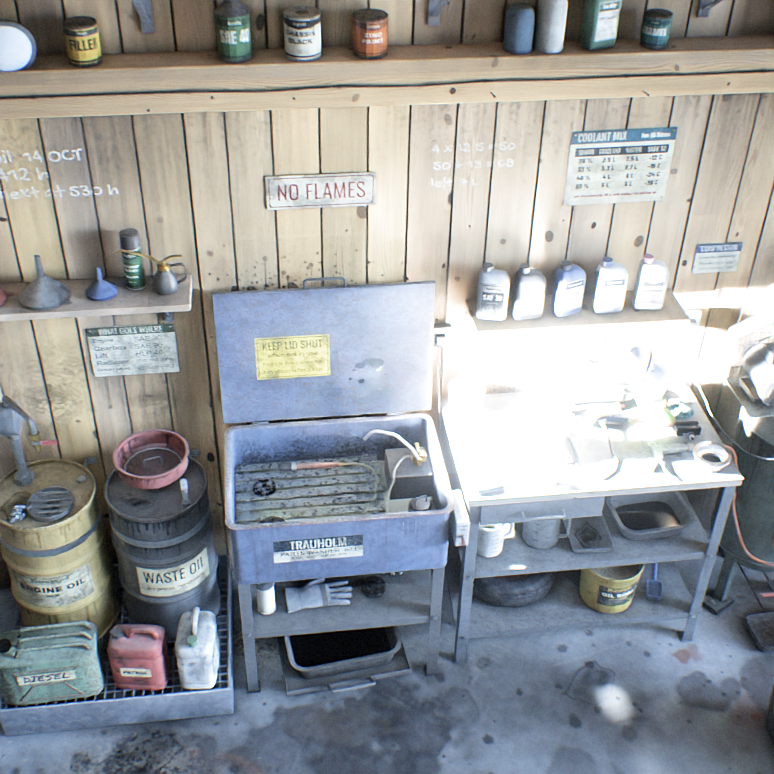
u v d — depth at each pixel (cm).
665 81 323.6
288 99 311.5
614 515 393.6
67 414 385.9
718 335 403.6
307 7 306.6
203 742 377.2
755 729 385.3
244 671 402.4
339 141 336.2
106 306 339.8
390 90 313.9
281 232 352.9
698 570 448.4
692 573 446.9
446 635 418.0
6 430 352.9
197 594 387.6
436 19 316.0
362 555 357.6
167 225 346.1
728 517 411.6
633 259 377.6
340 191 346.0
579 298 367.4
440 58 311.1
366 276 370.2
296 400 382.4
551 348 396.6
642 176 357.5
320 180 342.8
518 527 397.5
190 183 338.4
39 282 338.0
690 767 372.3
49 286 338.8
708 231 374.5
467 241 364.4
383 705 391.1
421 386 386.3
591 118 342.9
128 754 372.8
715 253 380.1
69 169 330.1
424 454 378.3
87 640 366.8
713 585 441.6
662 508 405.2
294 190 343.7
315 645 402.5
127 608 400.2
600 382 406.5
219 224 348.1
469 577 378.7
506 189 354.2
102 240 346.1
